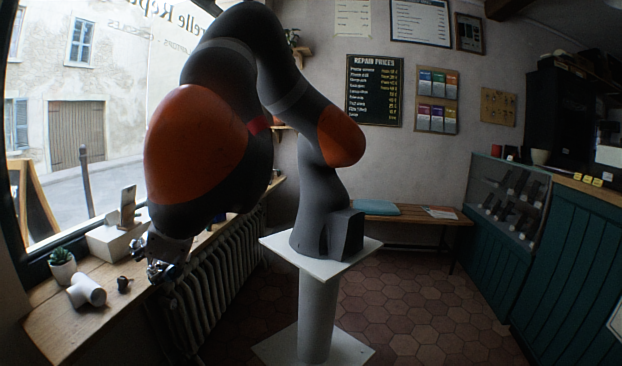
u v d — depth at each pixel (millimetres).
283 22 1786
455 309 1239
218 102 232
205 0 1031
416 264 1811
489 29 1461
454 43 1573
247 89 338
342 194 756
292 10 1747
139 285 504
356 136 658
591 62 1010
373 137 1889
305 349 910
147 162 210
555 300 646
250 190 266
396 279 1622
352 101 1837
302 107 601
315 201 740
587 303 448
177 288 784
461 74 1627
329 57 1800
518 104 1562
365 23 1677
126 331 609
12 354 182
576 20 914
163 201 239
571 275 587
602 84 1064
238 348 1002
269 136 315
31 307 287
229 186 242
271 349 1006
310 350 899
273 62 510
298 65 1858
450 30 1540
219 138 218
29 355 231
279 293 1467
